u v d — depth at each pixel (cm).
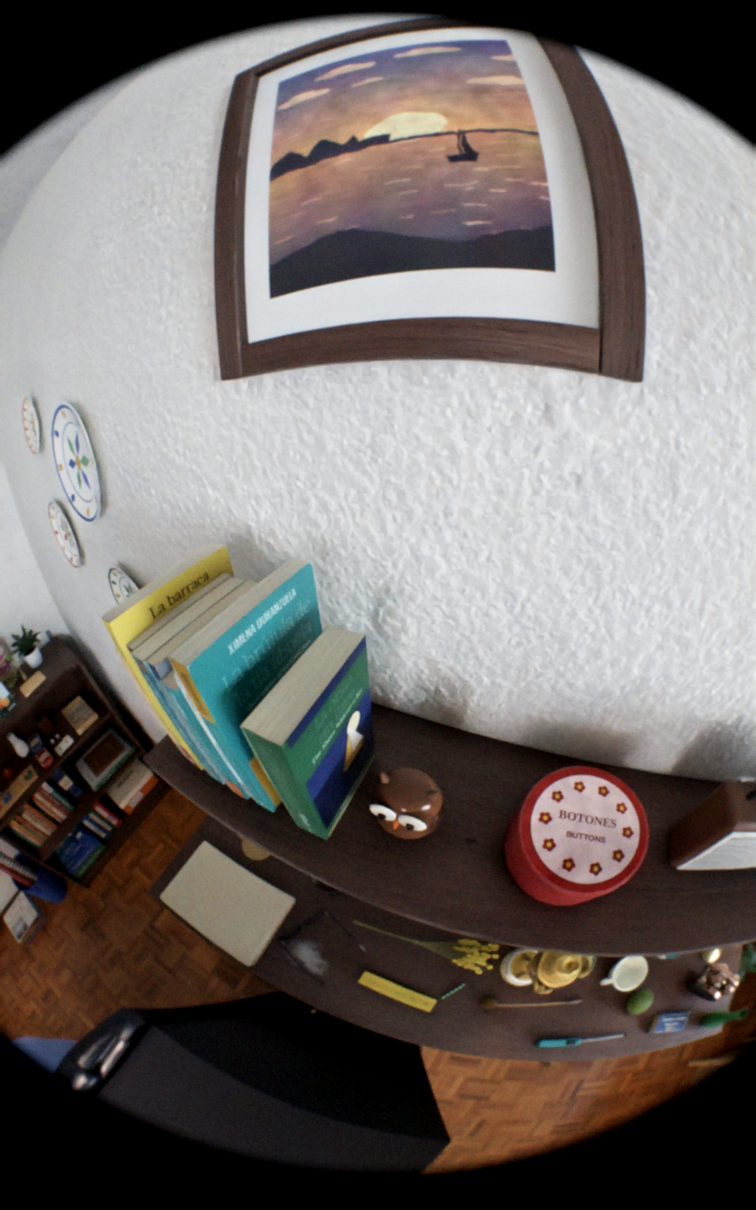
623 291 11.9
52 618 114.6
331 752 25.4
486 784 33.1
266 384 26.6
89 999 41.0
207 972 79.0
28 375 43.0
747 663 20.4
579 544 23.5
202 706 21.3
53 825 90.6
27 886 71.9
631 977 32.9
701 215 6.1
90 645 110.2
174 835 135.5
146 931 88.1
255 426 29.4
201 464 34.6
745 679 21.0
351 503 29.8
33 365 40.4
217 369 27.4
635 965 35.0
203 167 13.7
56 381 39.1
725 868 17.2
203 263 21.2
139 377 31.5
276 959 48.6
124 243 20.9
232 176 13.3
